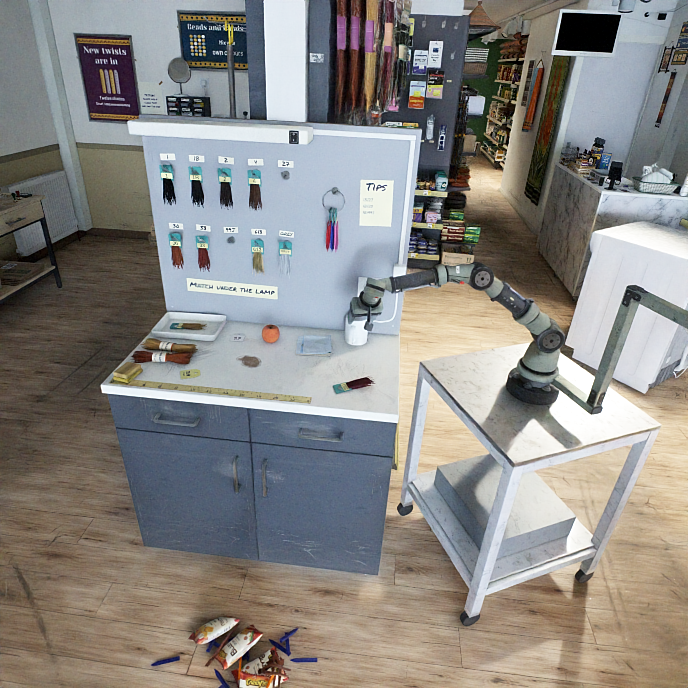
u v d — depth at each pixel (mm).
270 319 1856
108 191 5065
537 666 1632
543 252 5128
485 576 1595
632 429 1499
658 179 3778
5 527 2021
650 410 2935
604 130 5451
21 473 2285
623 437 1479
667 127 4806
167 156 1602
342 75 1575
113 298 3970
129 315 3723
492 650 1673
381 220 1629
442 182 4444
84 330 3493
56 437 2510
